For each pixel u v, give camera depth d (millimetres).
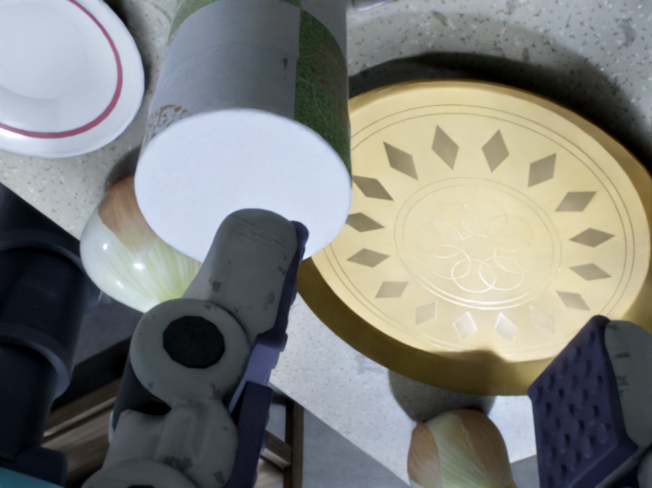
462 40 440
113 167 501
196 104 284
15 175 506
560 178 501
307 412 2281
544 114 468
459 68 452
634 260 550
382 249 543
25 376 854
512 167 495
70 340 918
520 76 456
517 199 513
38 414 850
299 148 289
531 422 689
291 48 310
